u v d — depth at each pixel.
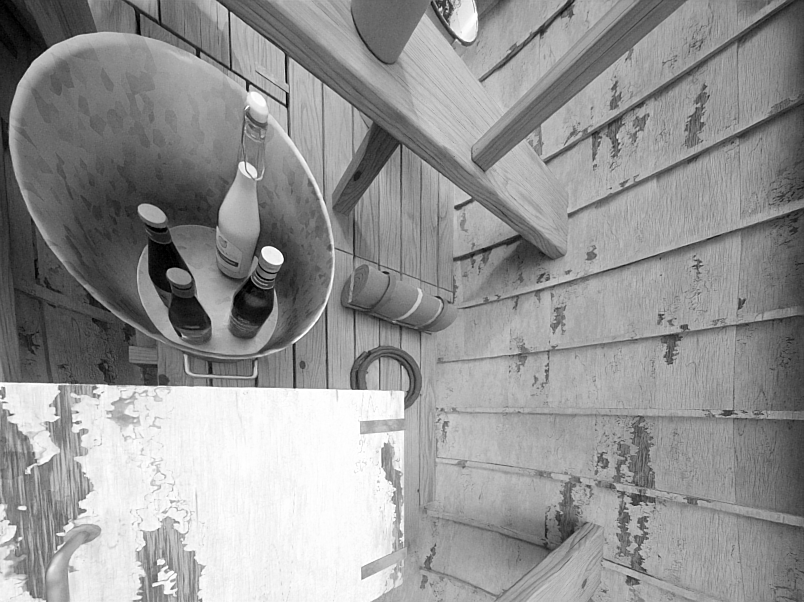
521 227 0.611
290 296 0.501
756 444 0.498
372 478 0.330
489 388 0.879
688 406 0.566
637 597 0.586
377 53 0.329
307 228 0.397
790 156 0.464
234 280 0.513
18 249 0.340
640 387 0.624
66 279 0.395
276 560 0.263
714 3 0.523
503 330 0.847
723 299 0.526
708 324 0.534
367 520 0.328
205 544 0.226
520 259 0.813
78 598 0.182
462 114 0.439
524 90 0.787
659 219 0.598
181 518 0.215
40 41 0.364
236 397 0.235
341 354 0.667
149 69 0.263
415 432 0.834
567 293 0.731
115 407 0.189
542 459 0.765
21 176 0.208
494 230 0.859
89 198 0.295
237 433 0.237
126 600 0.197
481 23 0.849
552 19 0.724
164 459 0.207
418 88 0.379
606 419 0.674
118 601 0.195
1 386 0.159
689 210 0.560
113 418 0.189
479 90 0.463
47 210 0.228
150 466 0.202
